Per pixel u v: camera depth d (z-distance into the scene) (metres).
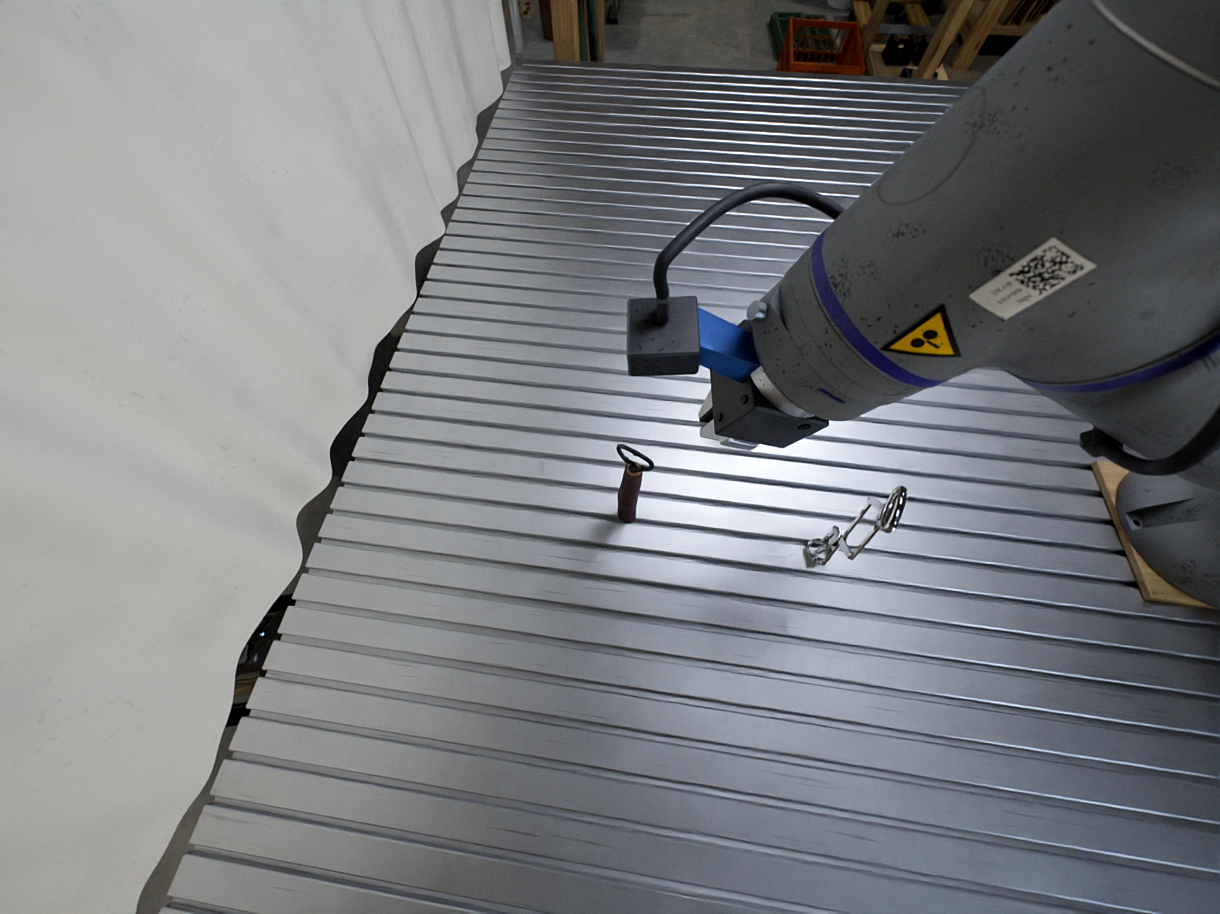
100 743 0.397
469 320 0.802
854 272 0.200
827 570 0.597
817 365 0.231
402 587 0.596
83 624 0.387
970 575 0.591
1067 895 0.450
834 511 0.633
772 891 0.455
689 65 2.659
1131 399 0.190
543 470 0.668
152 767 0.443
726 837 0.475
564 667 0.549
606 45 2.782
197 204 0.430
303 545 1.389
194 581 0.475
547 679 0.554
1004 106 0.150
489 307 0.816
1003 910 0.446
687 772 0.500
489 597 0.599
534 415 0.711
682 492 0.649
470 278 0.849
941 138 0.170
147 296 0.411
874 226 0.192
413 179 0.792
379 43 0.684
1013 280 0.162
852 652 0.552
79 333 0.356
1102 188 0.135
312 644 0.576
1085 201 0.139
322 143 0.571
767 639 0.571
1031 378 0.209
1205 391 0.176
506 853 0.480
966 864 0.462
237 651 0.556
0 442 0.311
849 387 0.230
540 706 0.531
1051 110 0.138
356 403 0.711
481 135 2.367
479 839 0.477
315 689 0.542
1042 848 0.476
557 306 0.815
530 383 0.746
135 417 0.417
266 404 0.555
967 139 0.160
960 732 0.513
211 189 0.448
